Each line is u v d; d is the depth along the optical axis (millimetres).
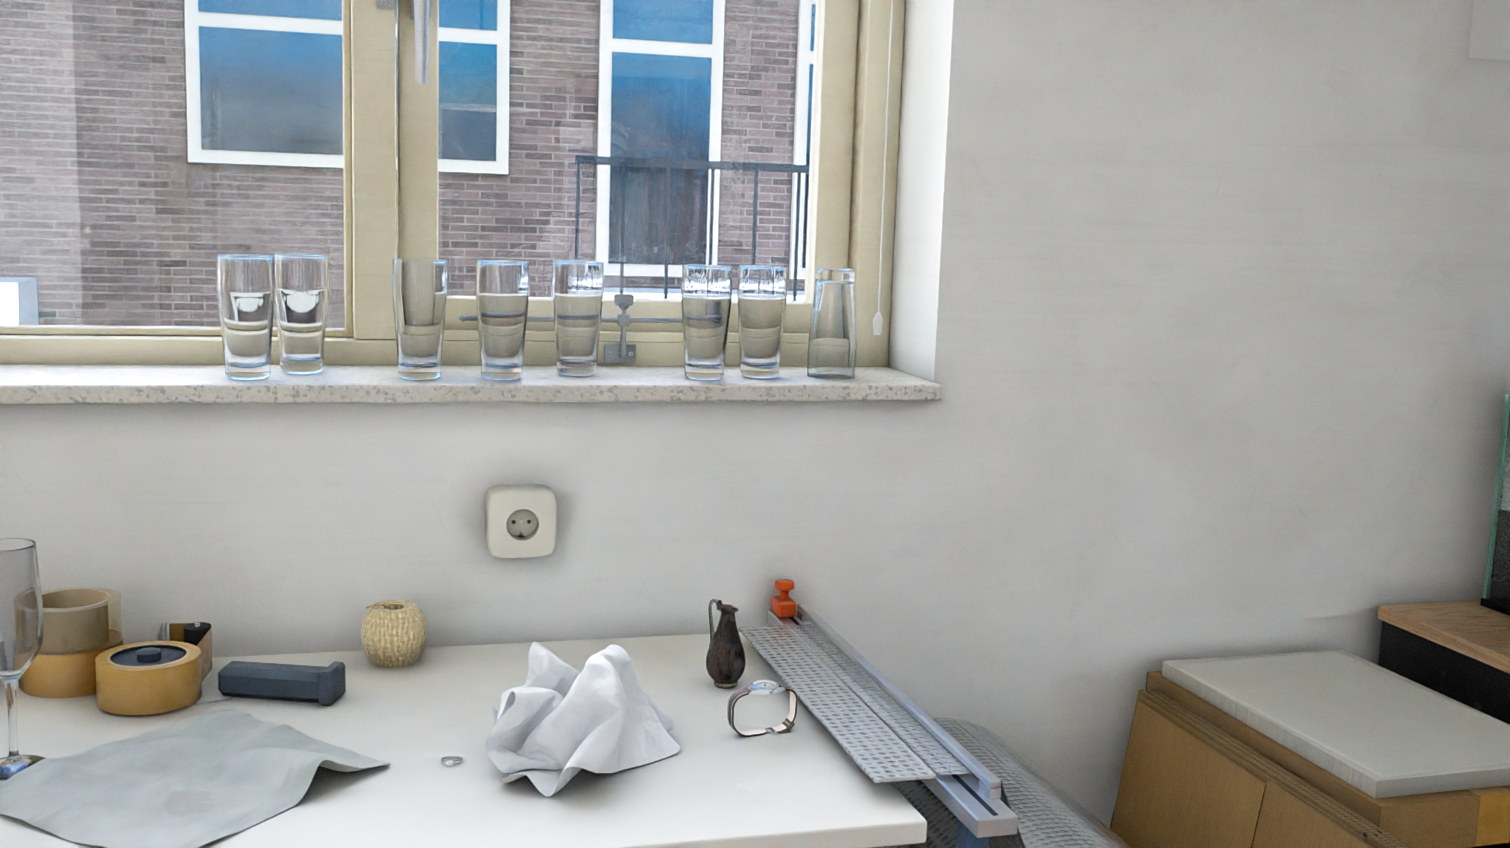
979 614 2031
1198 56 1991
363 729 1508
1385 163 2096
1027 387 1998
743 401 1892
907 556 1988
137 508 1712
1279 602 2162
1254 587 2146
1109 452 2047
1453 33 2094
